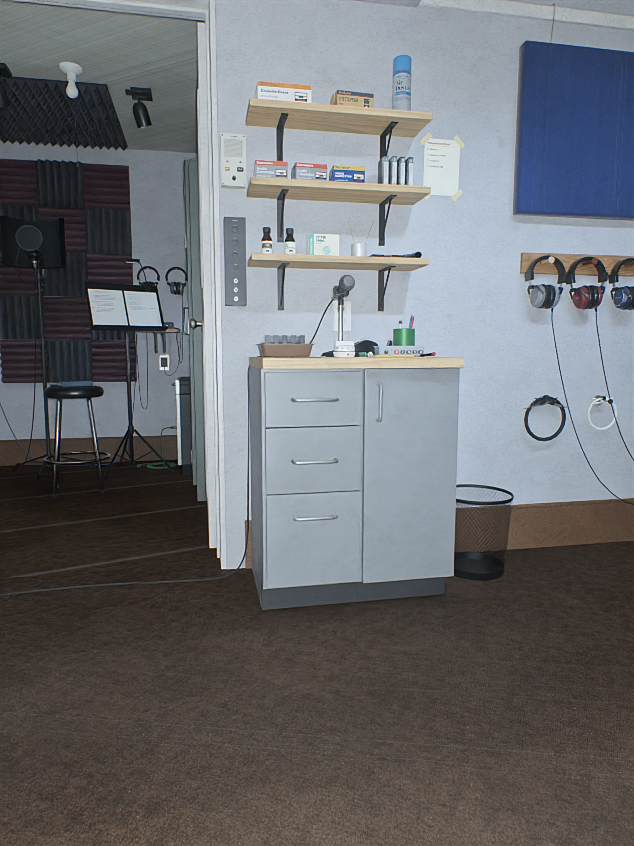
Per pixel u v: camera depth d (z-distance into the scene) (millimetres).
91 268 4041
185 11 2007
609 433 2380
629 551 2321
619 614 1766
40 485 3493
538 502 2355
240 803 1029
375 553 1775
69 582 2020
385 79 2036
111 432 4220
